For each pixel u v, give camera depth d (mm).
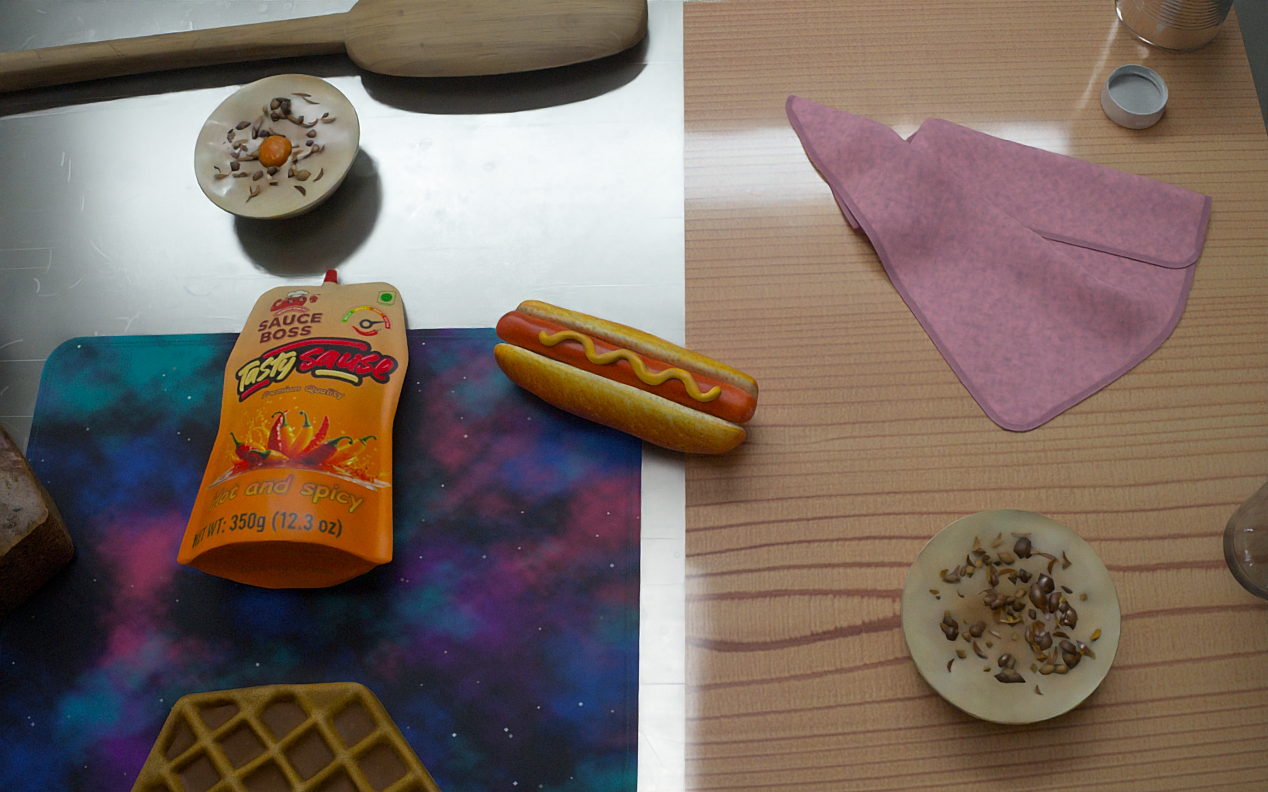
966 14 860
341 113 822
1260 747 662
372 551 695
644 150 837
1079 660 654
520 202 828
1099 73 835
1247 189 794
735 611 714
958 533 687
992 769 670
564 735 694
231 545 682
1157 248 779
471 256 816
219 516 694
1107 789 661
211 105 878
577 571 729
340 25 863
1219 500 717
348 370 754
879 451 744
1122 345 755
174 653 726
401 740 681
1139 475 727
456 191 835
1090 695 681
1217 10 799
